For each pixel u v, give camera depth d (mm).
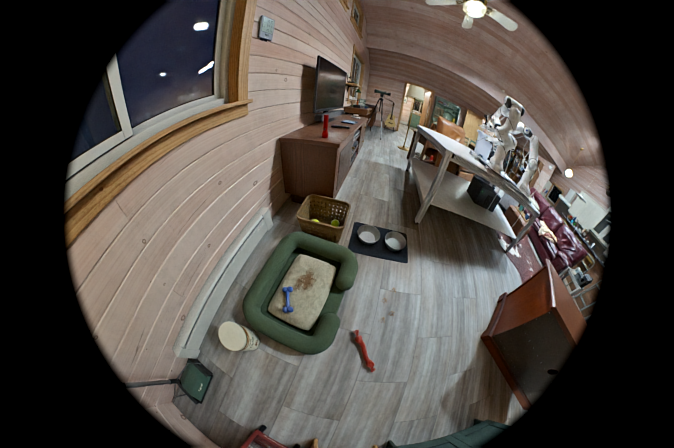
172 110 229
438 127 2051
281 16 274
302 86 952
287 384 377
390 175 1962
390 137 3726
